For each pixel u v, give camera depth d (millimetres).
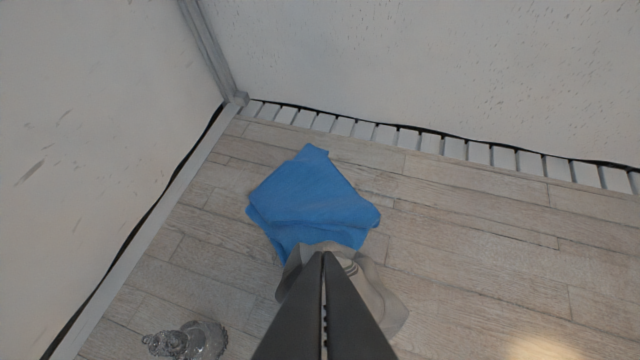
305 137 598
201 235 490
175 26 495
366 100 568
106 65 394
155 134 507
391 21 420
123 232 490
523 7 357
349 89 560
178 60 520
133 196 487
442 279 423
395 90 527
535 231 454
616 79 389
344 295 103
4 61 288
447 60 452
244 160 575
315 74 560
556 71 409
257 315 413
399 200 501
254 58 573
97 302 441
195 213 515
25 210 340
